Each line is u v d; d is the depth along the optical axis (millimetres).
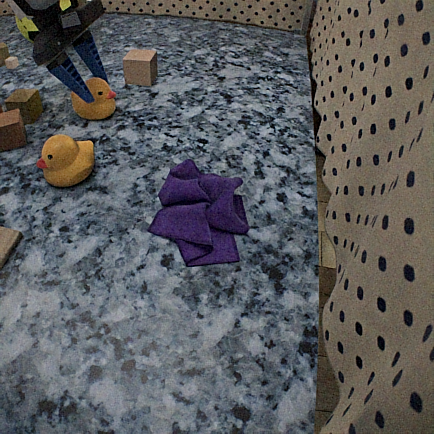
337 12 583
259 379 346
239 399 331
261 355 364
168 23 1053
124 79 742
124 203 504
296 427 312
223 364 356
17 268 416
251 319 393
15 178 527
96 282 413
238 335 379
